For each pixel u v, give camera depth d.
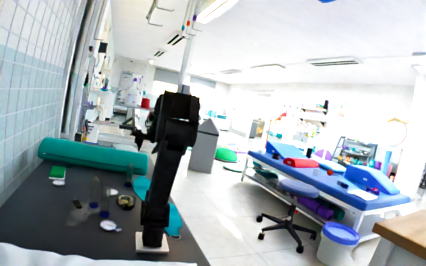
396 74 3.864
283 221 1.998
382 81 4.643
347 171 2.632
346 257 1.508
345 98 5.880
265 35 4.000
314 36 3.436
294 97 7.821
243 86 11.168
